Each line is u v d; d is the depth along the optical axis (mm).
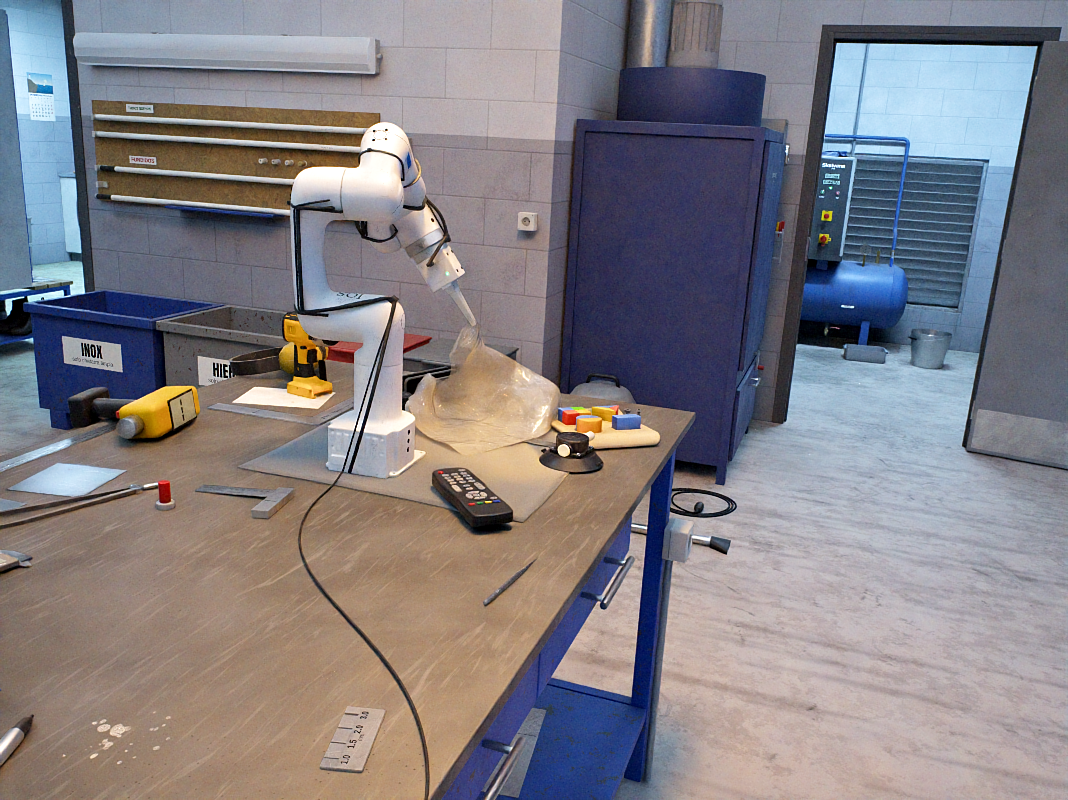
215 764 804
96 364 4224
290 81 4104
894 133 7205
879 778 2224
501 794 1806
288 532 1275
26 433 4316
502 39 3741
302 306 1457
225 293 4495
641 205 3967
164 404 1615
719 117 3927
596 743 1978
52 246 9366
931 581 3291
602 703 2122
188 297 4575
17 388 5019
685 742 2320
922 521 3840
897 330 7545
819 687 2594
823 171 6804
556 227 3949
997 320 4599
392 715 885
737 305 3918
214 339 3968
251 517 1317
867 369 6589
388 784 791
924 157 7193
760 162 3749
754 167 3761
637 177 3945
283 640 1005
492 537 1294
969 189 7177
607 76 4367
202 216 4433
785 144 4592
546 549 1266
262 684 923
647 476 1569
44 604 1052
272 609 1068
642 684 2098
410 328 4200
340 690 920
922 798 2162
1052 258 4425
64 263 9412
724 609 3008
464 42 3796
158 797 761
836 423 5198
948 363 6935
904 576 3319
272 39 3983
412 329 4198
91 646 973
